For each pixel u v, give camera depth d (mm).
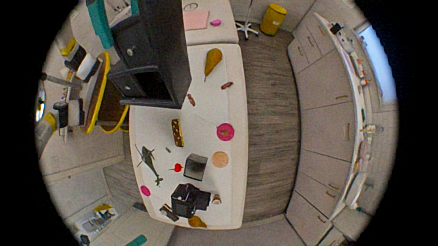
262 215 1100
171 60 141
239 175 427
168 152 437
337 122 491
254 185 1123
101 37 50
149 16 56
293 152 1121
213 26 452
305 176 860
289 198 1096
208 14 451
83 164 403
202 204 321
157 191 433
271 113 1143
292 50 961
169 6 73
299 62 905
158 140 439
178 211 274
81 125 239
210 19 454
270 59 1162
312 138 840
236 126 433
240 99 436
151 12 54
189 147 435
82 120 235
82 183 510
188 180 431
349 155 317
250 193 1120
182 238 774
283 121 1137
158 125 441
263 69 1160
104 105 507
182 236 812
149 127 442
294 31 1073
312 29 470
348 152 334
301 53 814
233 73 440
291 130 1130
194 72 444
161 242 517
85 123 268
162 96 227
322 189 531
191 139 436
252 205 1113
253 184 1124
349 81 287
